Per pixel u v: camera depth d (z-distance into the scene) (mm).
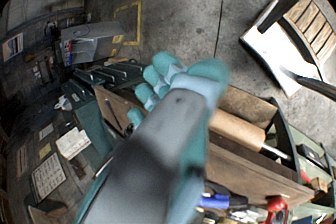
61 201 401
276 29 323
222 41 721
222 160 224
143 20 973
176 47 979
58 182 499
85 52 1170
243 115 718
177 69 74
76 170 625
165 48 1048
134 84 602
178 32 879
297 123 569
